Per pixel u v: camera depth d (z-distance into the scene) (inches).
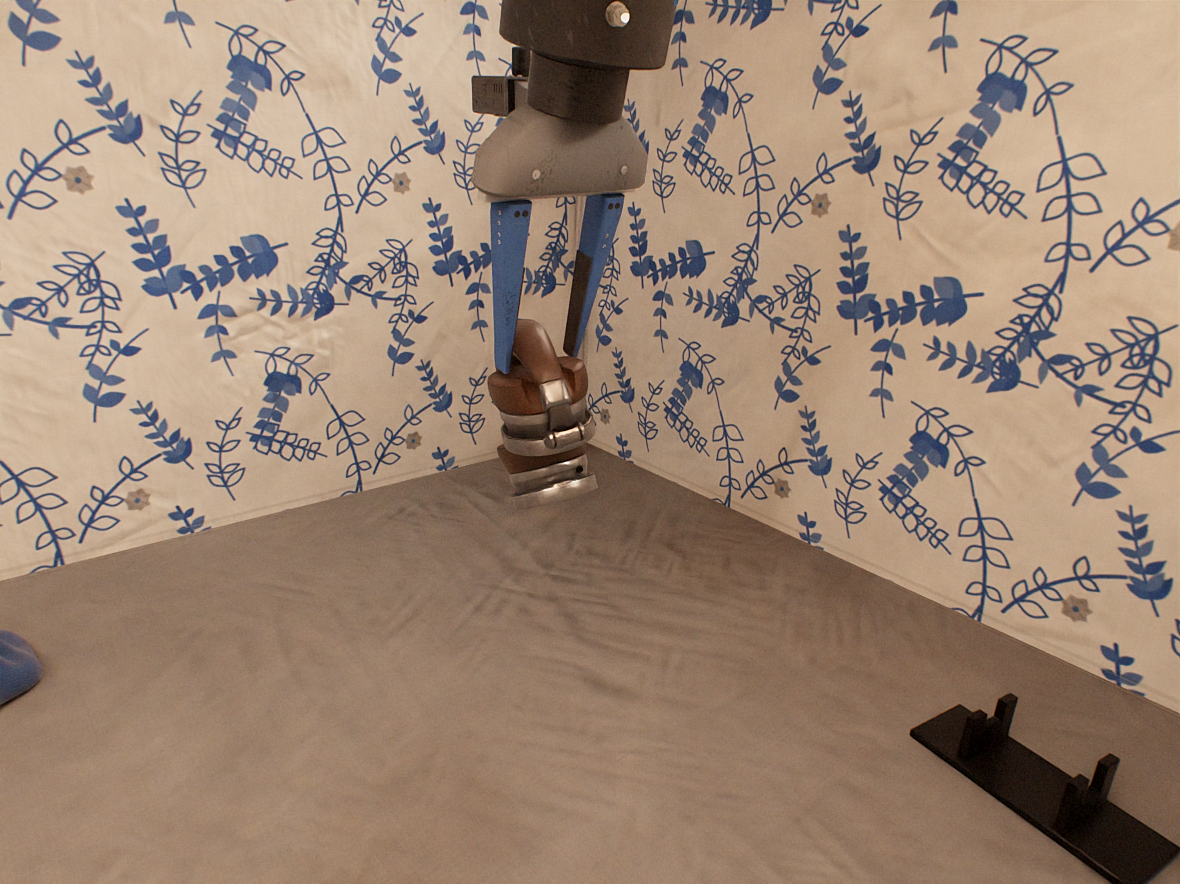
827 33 33.09
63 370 32.36
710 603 33.63
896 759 25.22
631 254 44.96
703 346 42.09
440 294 42.65
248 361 37.09
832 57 33.13
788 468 39.31
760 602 33.87
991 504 31.70
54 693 26.61
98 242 31.83
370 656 29.22
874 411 34.95
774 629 31.95
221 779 23.33
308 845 21.26
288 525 38.92
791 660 30.01
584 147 18.96
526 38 16.72
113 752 24.17
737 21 36.38
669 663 29.53
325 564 35.46
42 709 25.85
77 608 31.41
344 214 37.98
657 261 43.47
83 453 33.73
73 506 34.09
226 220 34.67
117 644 29.30
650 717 26.65
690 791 23.60
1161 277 25.80
